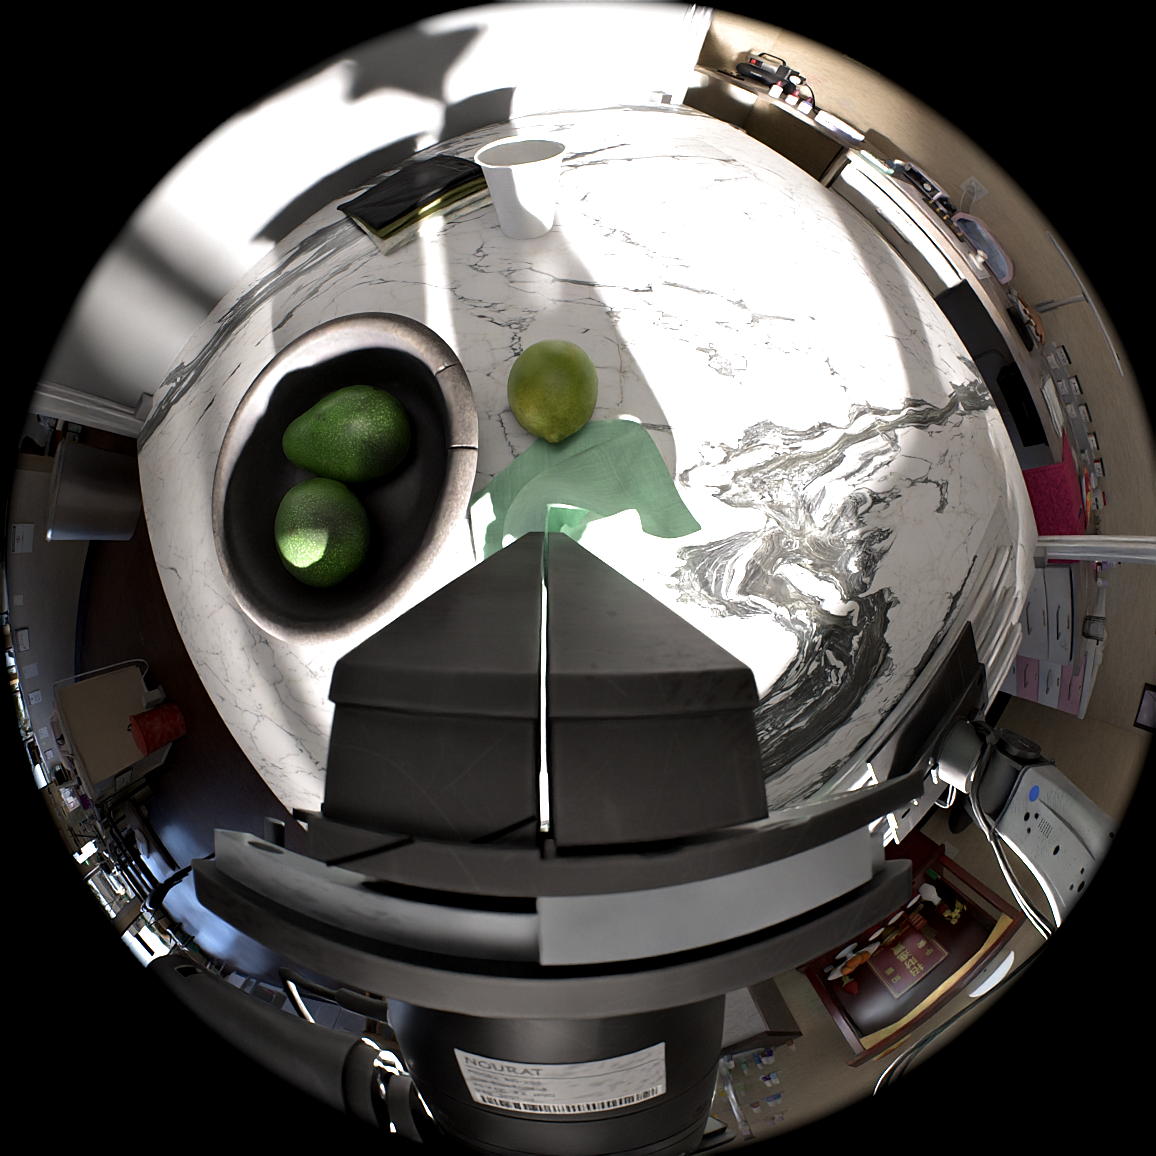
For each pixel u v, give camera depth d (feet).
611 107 0.731
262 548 0.618
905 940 1.767
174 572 0.753
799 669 0.884
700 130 0.767
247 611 0.531
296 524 0.527
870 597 0.890
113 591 2.692
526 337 0.803
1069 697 1.326
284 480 0.695
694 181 0.793
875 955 1.917
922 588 0.906
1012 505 0.945
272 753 0.809
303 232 0.704
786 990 2.401
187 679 2.951
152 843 1.518
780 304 0.835
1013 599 0.851
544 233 0.778
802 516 0.865
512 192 0.567
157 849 1.542
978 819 0.439
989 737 0.560
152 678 2.872
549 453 0.803
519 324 0.800
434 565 0.557
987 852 1.862
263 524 0.638
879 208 1.036
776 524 0.861
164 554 0.744
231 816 3.061
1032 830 0.208
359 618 0.549
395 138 0.543
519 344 0.803
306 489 0.562
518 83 0.452
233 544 0.548
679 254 0.811
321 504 0.557
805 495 0.863
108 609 2.676
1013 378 1.245
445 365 0.535
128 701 2.161
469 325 0.792
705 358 0.831
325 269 0.738
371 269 0.755
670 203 0.797
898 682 0.915
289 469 0.700
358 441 0.596
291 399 0.598
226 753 3.035
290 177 0.396
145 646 2.842
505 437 0.814
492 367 0.803
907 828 0.836
